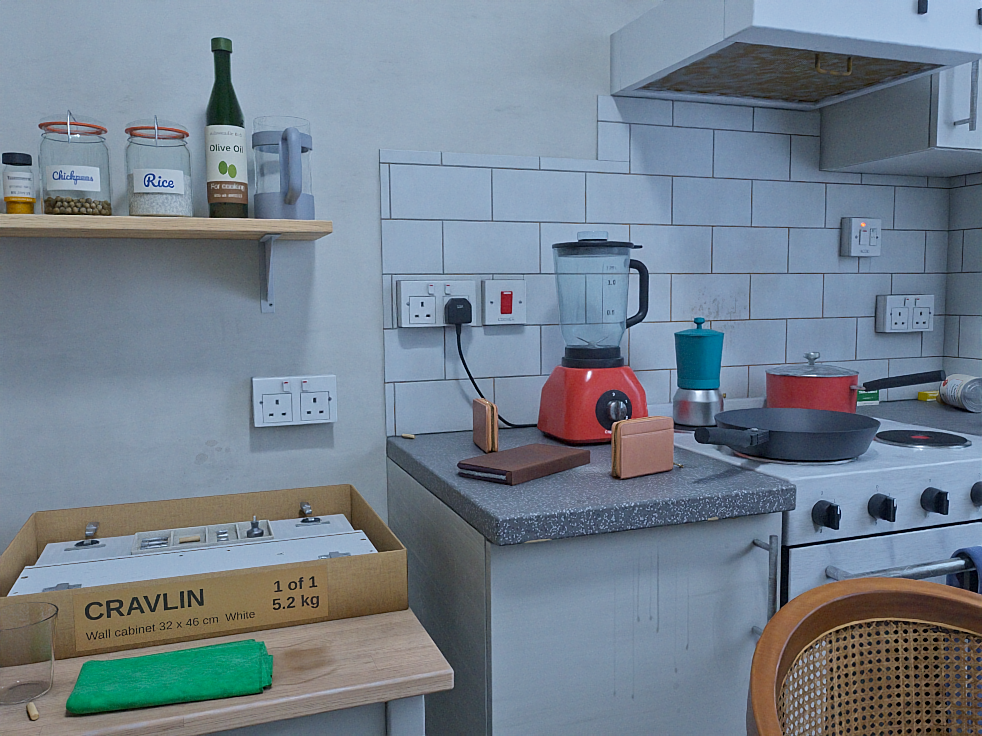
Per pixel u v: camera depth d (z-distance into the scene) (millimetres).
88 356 1393
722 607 1167
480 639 1084
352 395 1553
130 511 1387
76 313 1381
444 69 1560
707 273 1794
